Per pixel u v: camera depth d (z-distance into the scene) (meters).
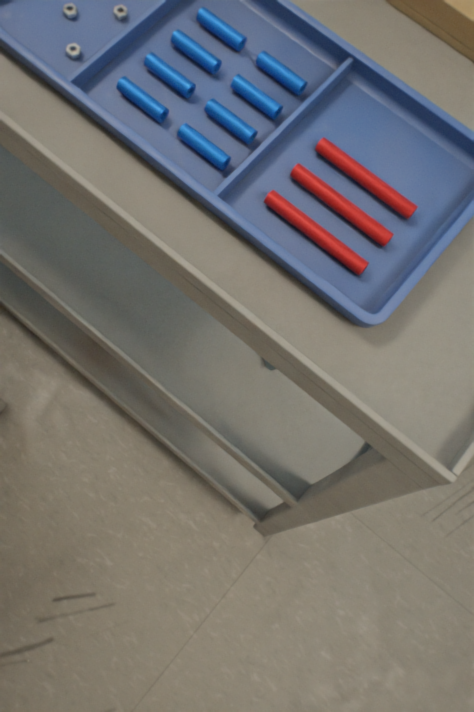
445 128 0.339
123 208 0.323
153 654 0.995
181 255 0.318
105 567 1.027
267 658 1.006
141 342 0.618
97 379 0.911
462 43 0.363
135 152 0.333
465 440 0.301
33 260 0.634
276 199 0.318
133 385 0.912
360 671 1.010
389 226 0.328
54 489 1.056
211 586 1.031
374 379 0.307
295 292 0.317
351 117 0.346
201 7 0.360
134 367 0.599
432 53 0.367
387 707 0.998
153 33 0.353
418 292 0.322
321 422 0.608
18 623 0.994
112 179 0.328
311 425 0.606
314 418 0.609
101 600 1.012
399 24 0.371
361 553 1.063
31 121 0.334
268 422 0.604
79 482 1.063
